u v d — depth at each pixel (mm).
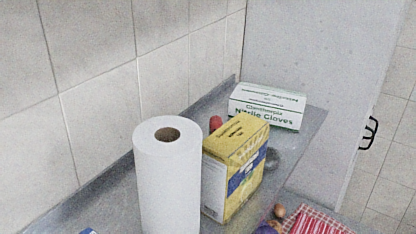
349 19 969
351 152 1150
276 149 834
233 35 1113
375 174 1956
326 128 1161
